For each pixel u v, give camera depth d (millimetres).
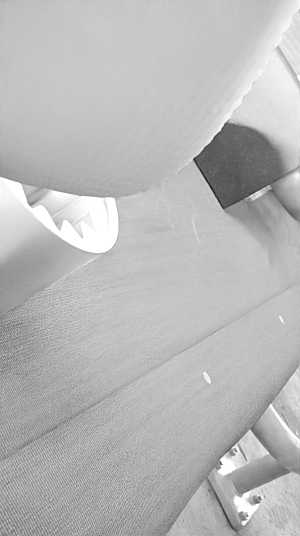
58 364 194
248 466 2393
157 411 216
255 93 412
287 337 390
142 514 183
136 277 269
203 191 417
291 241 574
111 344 226
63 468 163
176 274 308
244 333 328
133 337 242
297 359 402
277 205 602
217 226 405
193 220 370
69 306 215
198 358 266
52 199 150
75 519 157
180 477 211
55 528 150
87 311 223
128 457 189
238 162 422
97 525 163
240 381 291
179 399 233
